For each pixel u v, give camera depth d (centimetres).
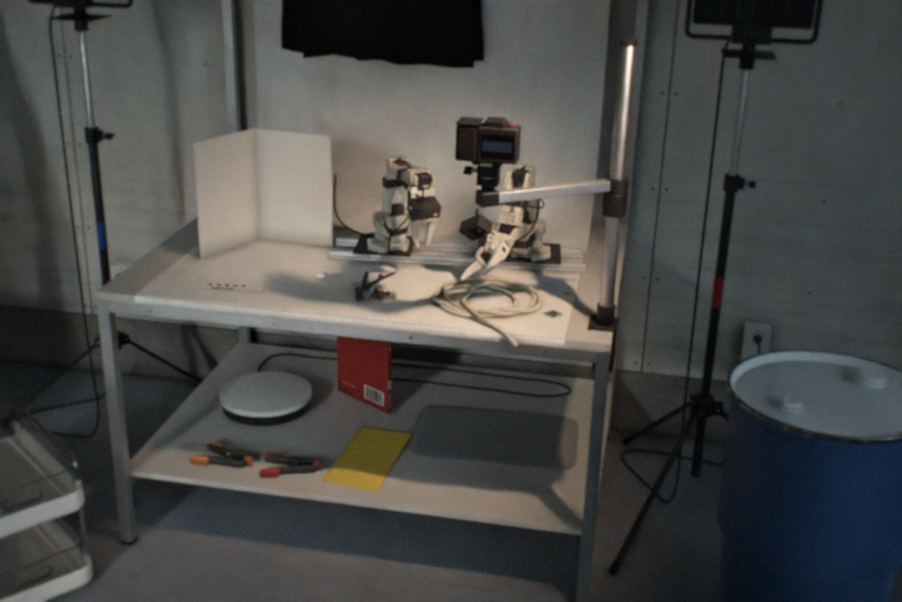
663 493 313.2
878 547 210.1
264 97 321.7
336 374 333.9
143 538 286.7
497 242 256.9
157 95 335.9
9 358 382.5
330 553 282.6
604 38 296.7
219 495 306.7
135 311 256.9
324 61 314.2
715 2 253.9
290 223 291.1
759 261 318.2
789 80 298.3
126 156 345.4
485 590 269.9
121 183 349.2
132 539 283.8
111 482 311.6
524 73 304.3
